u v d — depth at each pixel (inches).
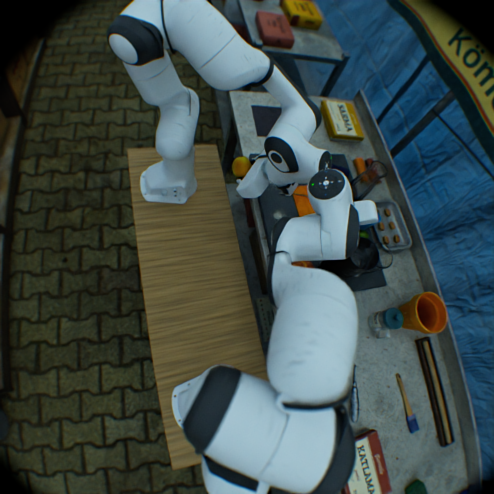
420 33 41.51
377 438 32.22
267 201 39.45
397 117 56.19
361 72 62.98
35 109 72.03
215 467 12.87
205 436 11.27
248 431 11.20
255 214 39.57
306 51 49.56
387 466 33.12
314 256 22.44
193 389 12.66
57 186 67.30
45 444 50.86
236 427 11.25
